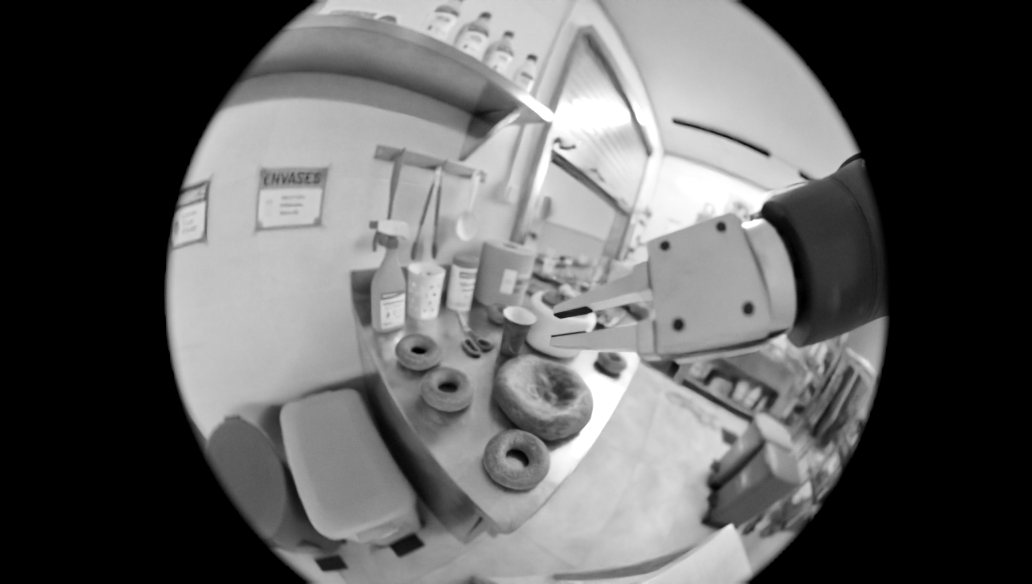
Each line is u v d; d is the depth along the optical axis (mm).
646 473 1042
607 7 467
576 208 3505
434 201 623
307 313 426
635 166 1649
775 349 1568
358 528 181
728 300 69
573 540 611
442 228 692
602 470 1064
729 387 1741
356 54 151
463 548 492
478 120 532
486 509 198
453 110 501
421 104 423
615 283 143
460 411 350
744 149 1253
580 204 3450
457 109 507
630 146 1413
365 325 463
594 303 151
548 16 418
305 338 435
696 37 384
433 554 414
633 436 1369
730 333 64
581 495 884
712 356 93
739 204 1948
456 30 311
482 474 250
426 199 571
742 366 1635
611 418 1529
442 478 264
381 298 432
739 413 1708
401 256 620
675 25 381
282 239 306
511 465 277
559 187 3641
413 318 567
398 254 609
